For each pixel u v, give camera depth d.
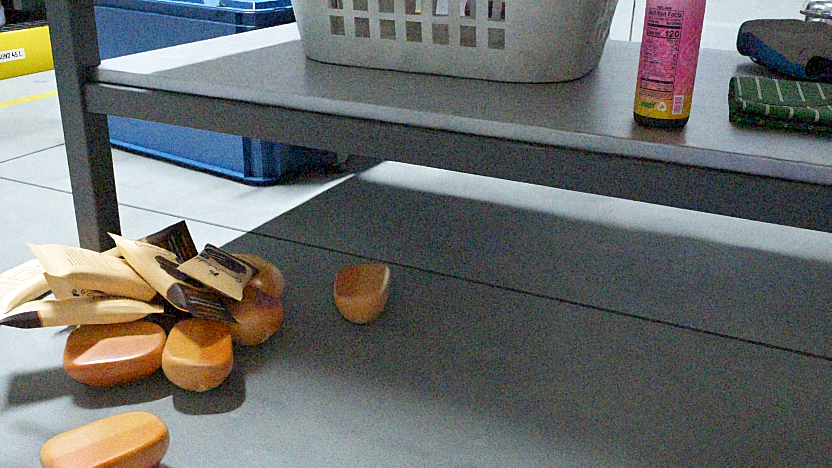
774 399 0.886
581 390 0.894
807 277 1.188
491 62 0.944
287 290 1.108
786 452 0.799
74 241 1.248
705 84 0.971
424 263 1.202
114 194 1.061
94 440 0.704
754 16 2.766
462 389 0.891
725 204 0.699
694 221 1.392
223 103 0.899
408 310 1.062
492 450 0.792
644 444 0.806
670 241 1.305
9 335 0.976
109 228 1.064
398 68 0.995
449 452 0.787
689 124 0.785
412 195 1.483
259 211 1.388
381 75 0.974
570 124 0.774
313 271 1.167
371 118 0.839
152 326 0.885
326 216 1.373
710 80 0.995
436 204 1.441
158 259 0.918
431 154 0.807
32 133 1.812
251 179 1.502
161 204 1.408
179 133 1.602
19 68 2.375
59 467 0.668
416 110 0.815
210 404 0.853
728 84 0.975
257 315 0.922
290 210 1.396
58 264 0.849
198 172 1.579
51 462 0.675
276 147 1.503
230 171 1.543
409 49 0.976
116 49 1.634
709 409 0.865
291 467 0.761
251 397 0.867
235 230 1.305
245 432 0.809
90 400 0.854
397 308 1.066
